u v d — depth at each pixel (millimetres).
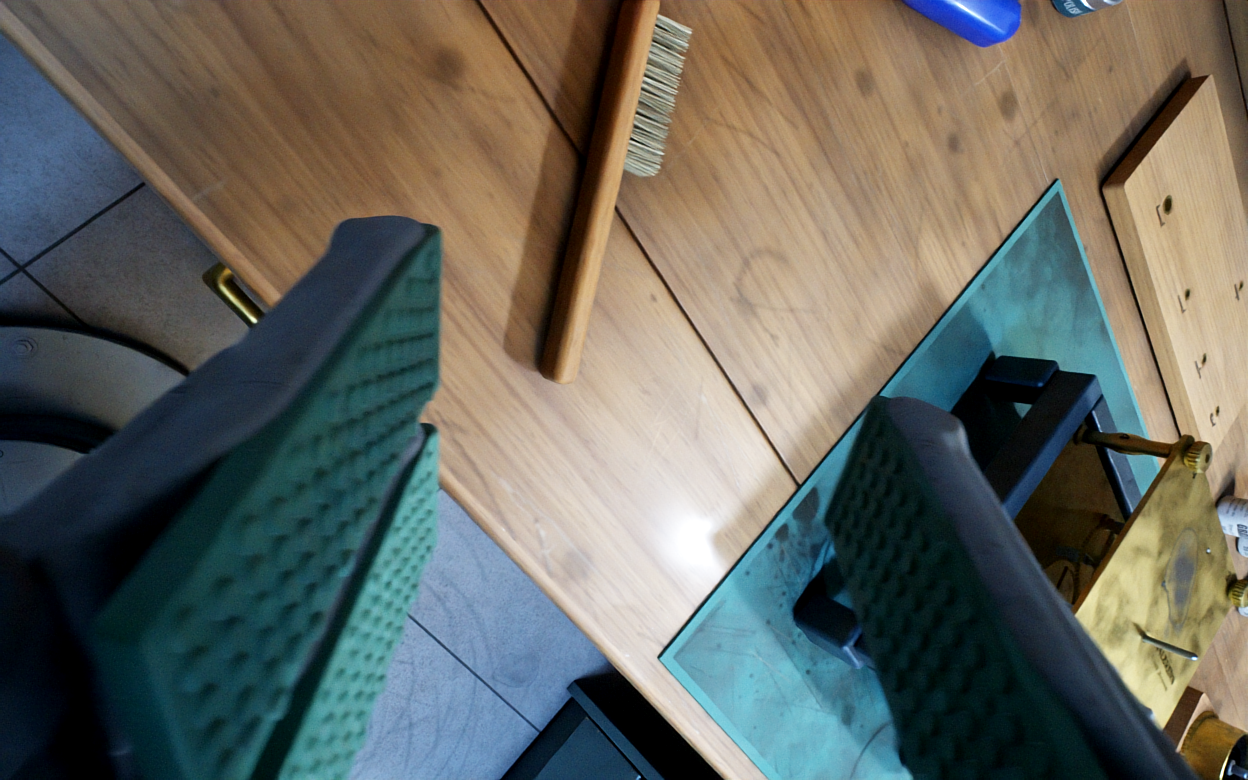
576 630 1372
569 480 299
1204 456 332
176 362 999
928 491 94
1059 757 65
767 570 357
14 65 879
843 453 374
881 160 365
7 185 889
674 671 336
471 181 264
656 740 1500
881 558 103
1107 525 366
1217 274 522
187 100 218
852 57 347
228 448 57
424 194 256
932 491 94
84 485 60
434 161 256
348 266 84
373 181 247
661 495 323
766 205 332
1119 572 321
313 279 82
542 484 293
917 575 93
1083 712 69
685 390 322
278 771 70
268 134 230
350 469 76
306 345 69
